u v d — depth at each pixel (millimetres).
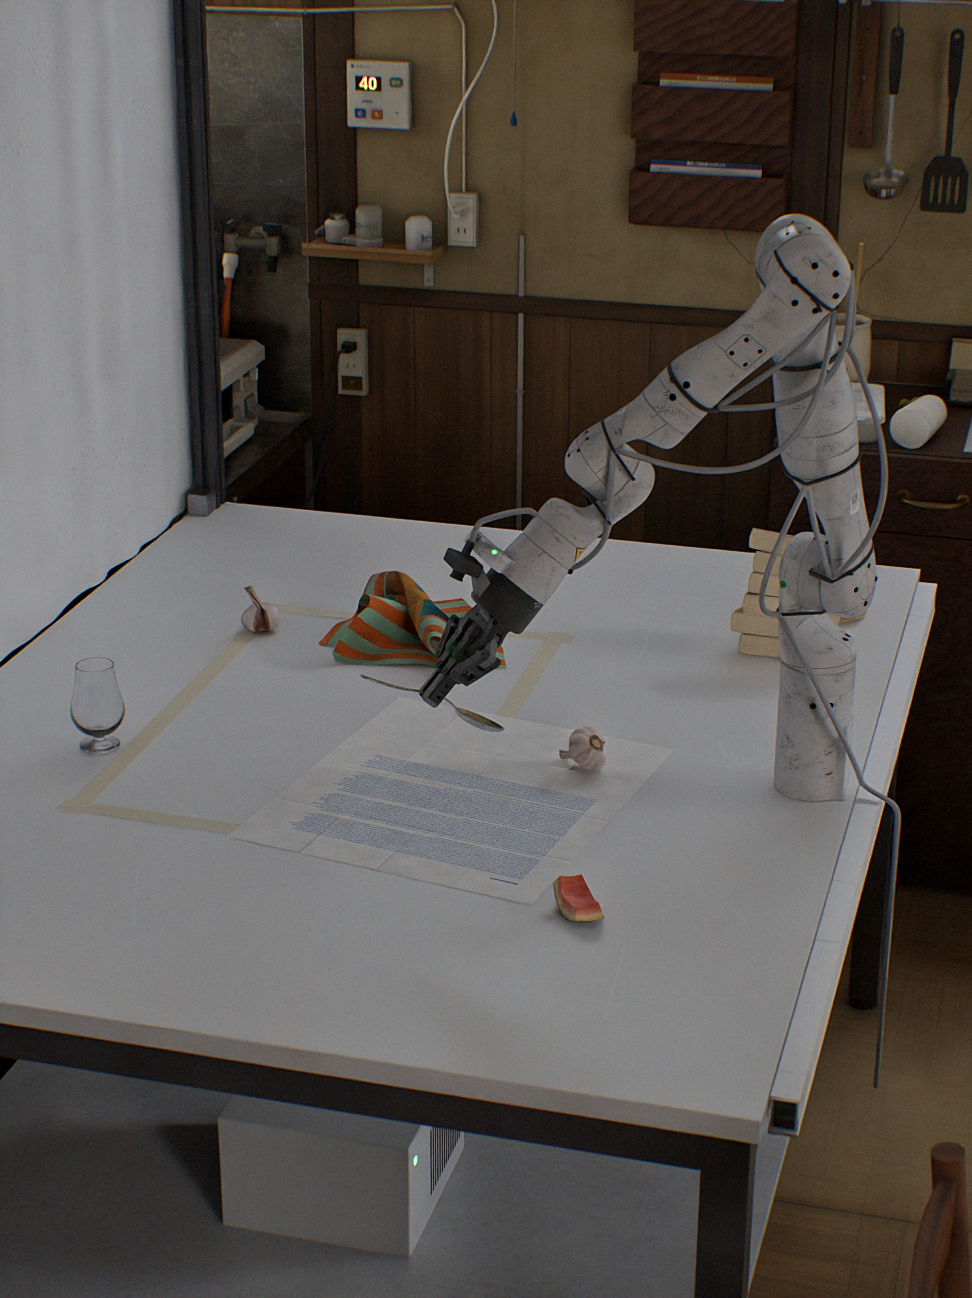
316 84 4444
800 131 4238
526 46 4316
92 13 3318
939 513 3965
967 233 4234
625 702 3134
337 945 2518
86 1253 2879
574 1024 2370
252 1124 2861
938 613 4032
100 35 3345
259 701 3130
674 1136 2255
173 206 3681
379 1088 2329
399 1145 2819
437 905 2602
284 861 2699
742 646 3292
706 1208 2276
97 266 3433
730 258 4365
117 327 3509
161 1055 2388
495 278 4501
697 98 4207
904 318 4322
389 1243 2873
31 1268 2851
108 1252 2881
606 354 4500
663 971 2470
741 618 3281
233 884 2646
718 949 2514
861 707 3122
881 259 4292
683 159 4306
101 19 3341
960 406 4225
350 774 2917
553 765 2945
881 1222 3333
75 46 3271
